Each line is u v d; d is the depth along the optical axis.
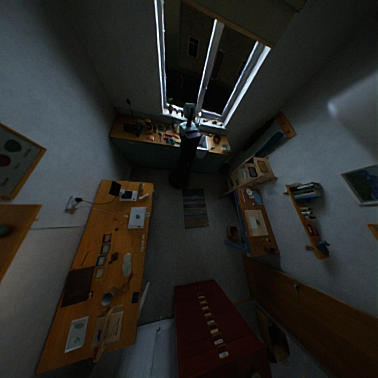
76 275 0.867
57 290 0.797
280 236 1.465
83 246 0.959
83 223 1.013
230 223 2.251
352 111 0.139
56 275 0.786
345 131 0.942
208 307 1.182
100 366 0.939
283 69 1.118
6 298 0.547
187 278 1.672
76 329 0.769
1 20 0.500
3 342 0.542
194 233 1.975
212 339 0.866
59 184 0.784
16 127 0.560
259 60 1.101
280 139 1.433
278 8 0.782
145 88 1.249
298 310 1.141
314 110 1.157
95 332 0.765
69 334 0.749
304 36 0.917
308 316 1.058
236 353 0.774
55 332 0.743
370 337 0.730
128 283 0.936
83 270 0.889
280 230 1.468
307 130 1.211
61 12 0.756
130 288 0.930
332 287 0.984
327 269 1.019
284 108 1.474
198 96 1.466
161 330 1.296
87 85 1.001
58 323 0.761
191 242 1.899
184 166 1.397
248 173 1.746
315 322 1.007
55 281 0.781
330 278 0.999
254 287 1.740
